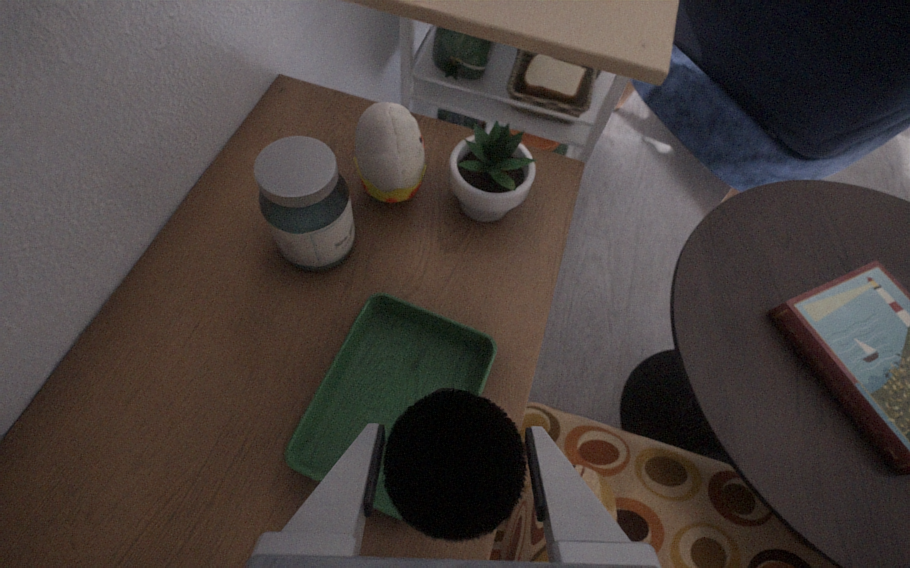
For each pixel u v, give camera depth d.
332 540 0.124
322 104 0.595
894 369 0.661
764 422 0.655
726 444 0.638
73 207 0.393
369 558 0.102
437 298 0.477
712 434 0.649
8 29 0.307
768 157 1.273
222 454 0.397
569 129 0.969
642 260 1.430
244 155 0.549
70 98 0.361
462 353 0.447
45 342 0.407
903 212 0.852
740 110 1.311
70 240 0.400
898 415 0.630
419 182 0.497
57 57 0.342
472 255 0.504
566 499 0.136
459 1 0.550
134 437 0.399
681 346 0.702
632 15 0.558
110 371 0.424
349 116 0.588
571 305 1.344
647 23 0.552
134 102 0.418
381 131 0.441
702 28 1.294
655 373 1.243
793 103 1.155
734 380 0.682
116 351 0.432
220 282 0.471
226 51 0.512
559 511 0.133
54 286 0.399
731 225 0.814
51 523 0.366
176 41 0.442
